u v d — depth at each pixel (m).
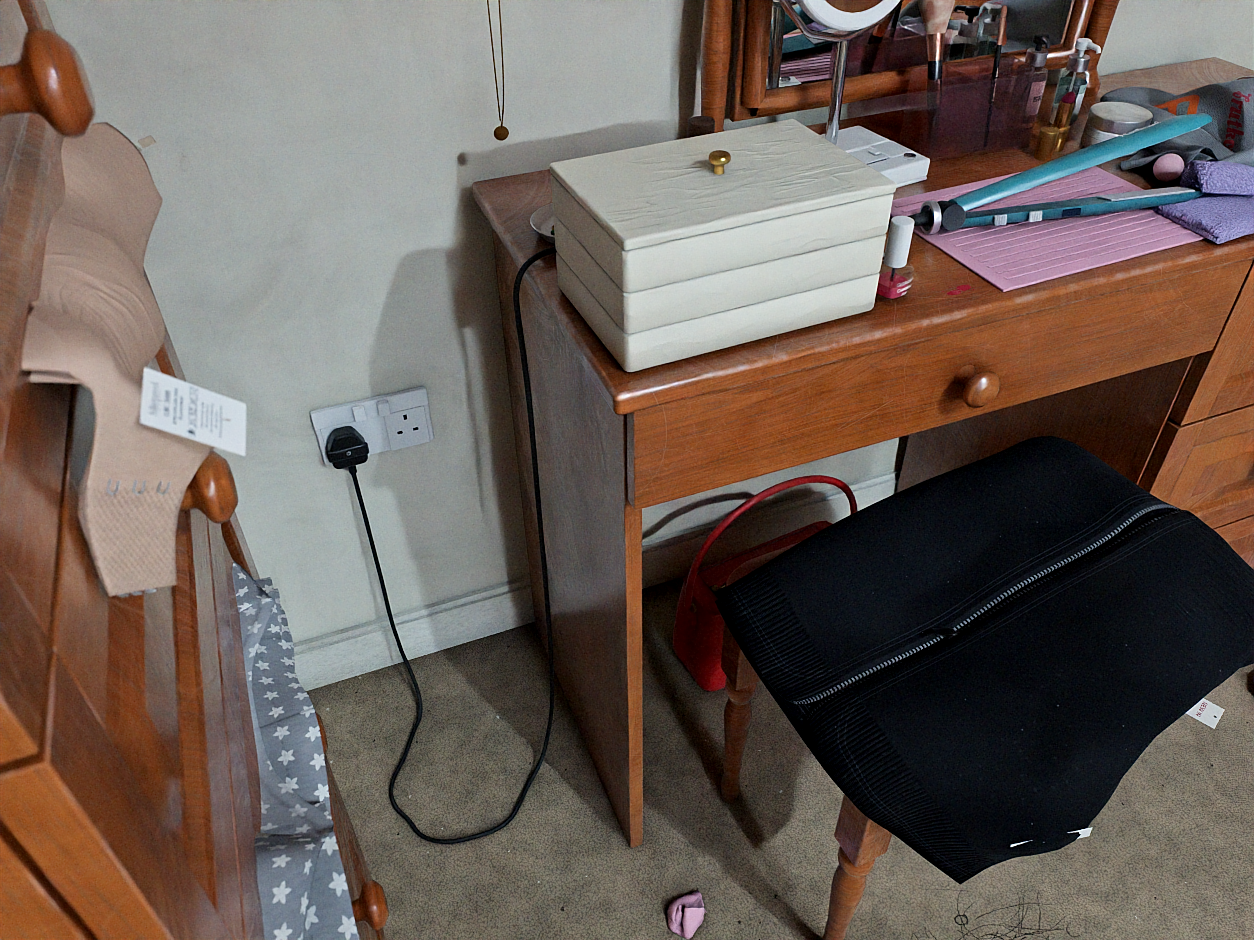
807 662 0.939
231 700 0.526
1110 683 0.857
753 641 0.947
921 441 1.599
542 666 1.499
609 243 0.722
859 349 0.819
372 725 1.420
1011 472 1.045
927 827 0.874
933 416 0.928
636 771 1.154
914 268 0.903
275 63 0.946
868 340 0.817
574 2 1.017
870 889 1.220
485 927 1.190
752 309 0.781
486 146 1.076
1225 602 0.909
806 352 0.800
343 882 0.502
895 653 0.936
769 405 0.835
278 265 1.069
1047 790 0.828
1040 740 0.849
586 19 1.033
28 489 0.283
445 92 1.024
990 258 0.907
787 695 0.918
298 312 1.111
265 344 1.120
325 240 1.072
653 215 0.725
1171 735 1.388
